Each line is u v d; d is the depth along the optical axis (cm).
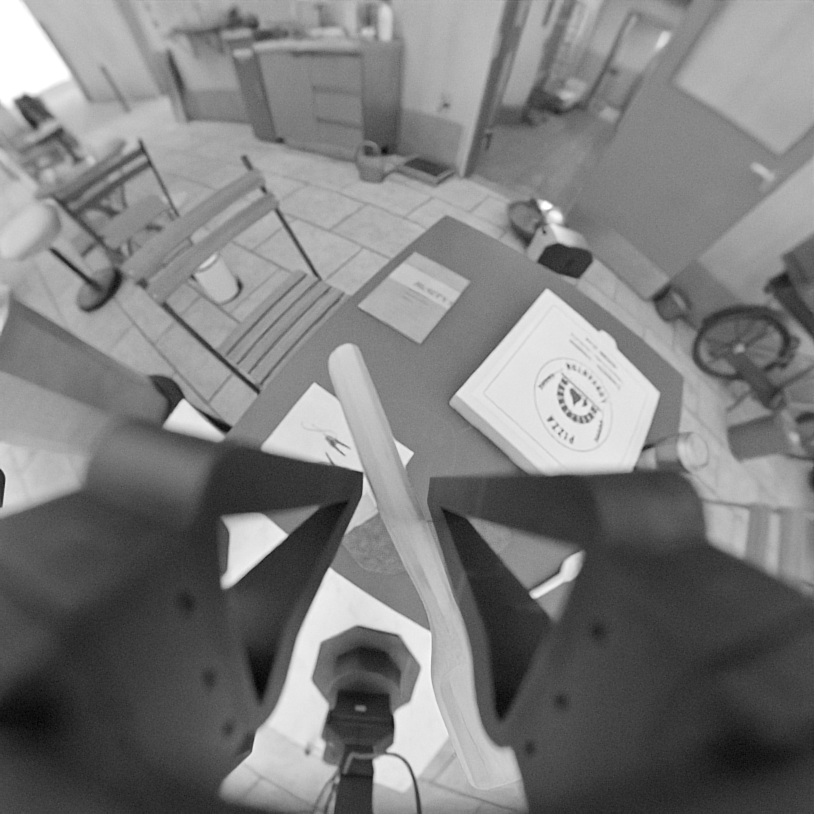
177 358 113.7
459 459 36.6
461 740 6.0
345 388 8.1
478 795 58.2
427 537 8.4
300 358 39.8
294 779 57.4
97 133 258.5
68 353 51.2
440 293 45.2
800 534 28.1
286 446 35.4
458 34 91.7
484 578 5.2
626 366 39.5
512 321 45.0
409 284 45.4
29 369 39.4
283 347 67.5
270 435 35.8
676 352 140.9
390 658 39.1
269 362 65.8
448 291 45.5
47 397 44.9
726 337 134.3
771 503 108.8
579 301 48.7
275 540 45.9
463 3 76.1
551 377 37.3
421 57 111.7
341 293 74.3
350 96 124.2
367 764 18.3
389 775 30.5
